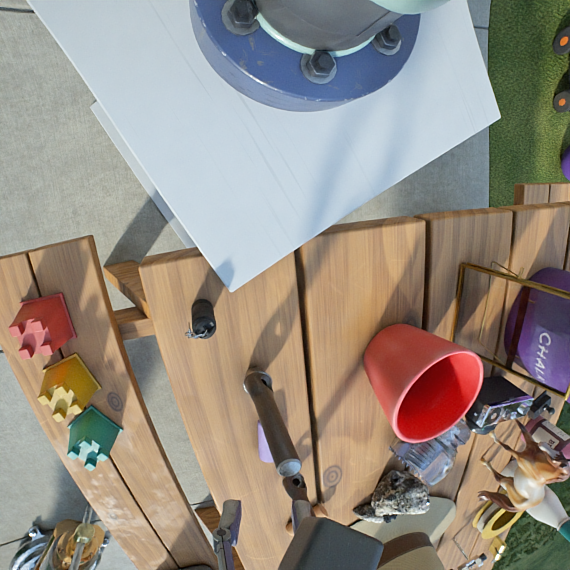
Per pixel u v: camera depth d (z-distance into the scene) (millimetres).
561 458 371
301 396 368
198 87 222
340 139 265
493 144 1171
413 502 412
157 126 224
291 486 367
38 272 507
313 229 286
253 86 205
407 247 342
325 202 280
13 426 1006
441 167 1140
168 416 1170
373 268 339
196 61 214
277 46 188
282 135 252
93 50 191
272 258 284
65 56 715
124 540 771
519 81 1108
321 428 393
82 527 961
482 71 276
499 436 542
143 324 633
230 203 259
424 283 377
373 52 204
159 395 1132
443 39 255
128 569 1421
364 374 382
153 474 715
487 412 378
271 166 258
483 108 290
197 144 237
